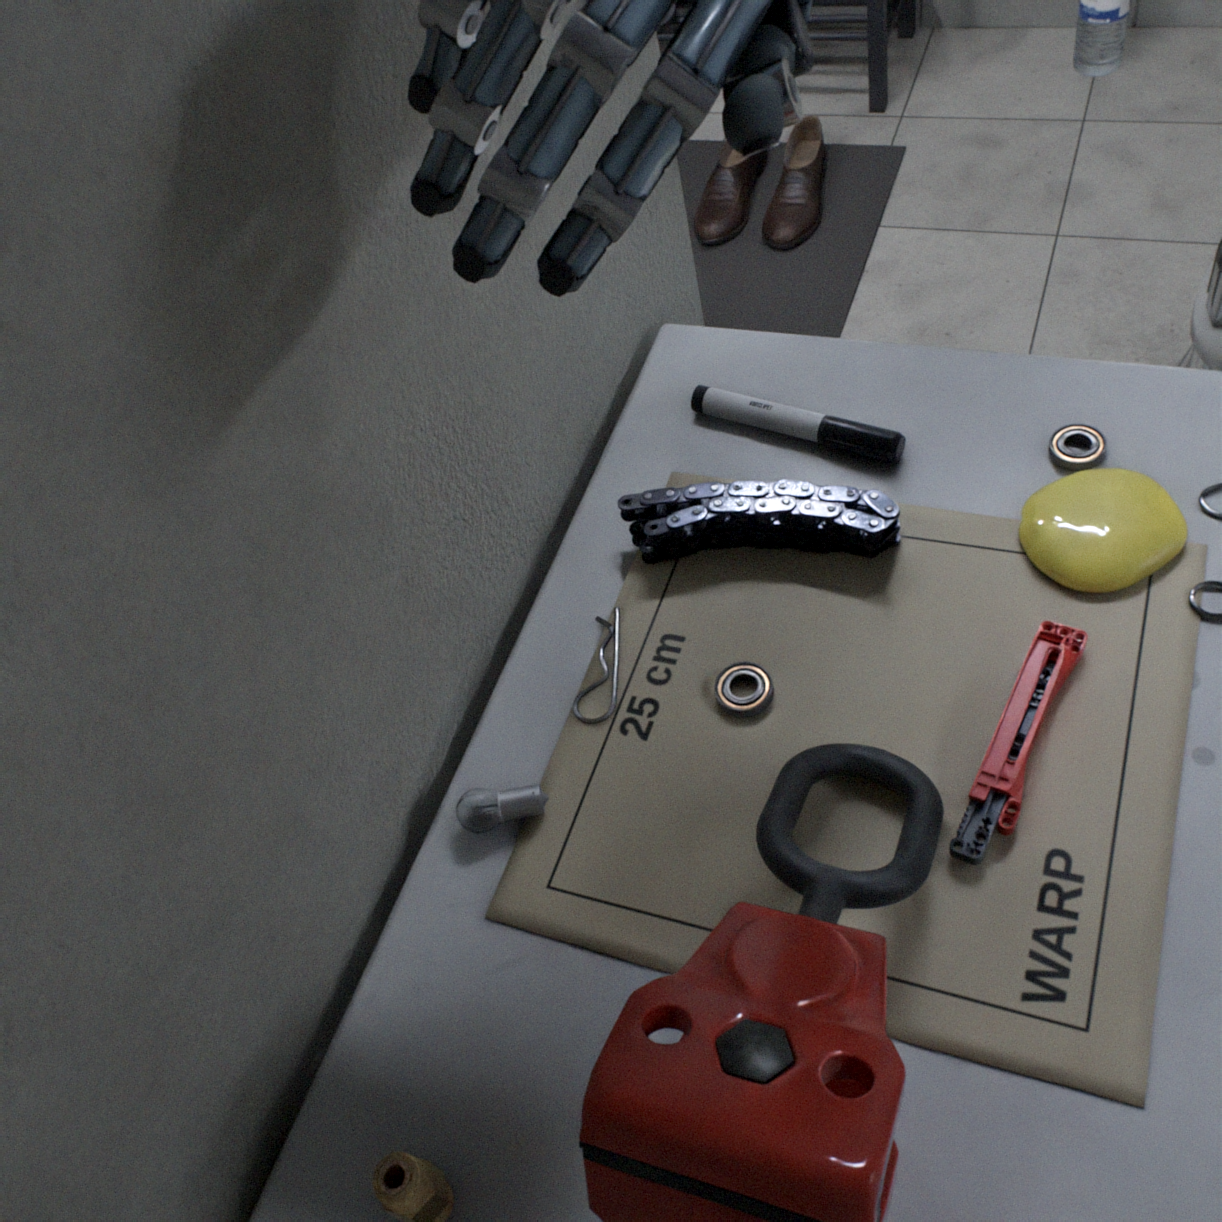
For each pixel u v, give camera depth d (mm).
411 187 355
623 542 727
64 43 363
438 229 574
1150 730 589
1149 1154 485
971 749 602
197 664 466
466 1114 547
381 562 577
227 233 442
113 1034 457
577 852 611
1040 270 2024
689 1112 397
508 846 622
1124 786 575
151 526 431
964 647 637
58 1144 439
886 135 2322
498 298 641
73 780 416
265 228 460
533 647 694
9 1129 416
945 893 562
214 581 467
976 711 614
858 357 779
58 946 423
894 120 2345
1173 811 563
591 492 756
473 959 590
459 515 641
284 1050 570
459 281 601
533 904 599
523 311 670
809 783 579
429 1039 571
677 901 585
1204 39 2303
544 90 328
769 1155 383
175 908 478
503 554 698
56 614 397
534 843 619
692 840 603
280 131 459
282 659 517
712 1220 410
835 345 789
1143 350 1875
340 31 482
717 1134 390
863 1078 415
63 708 407
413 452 587
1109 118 2221
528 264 666
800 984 441
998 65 2383
